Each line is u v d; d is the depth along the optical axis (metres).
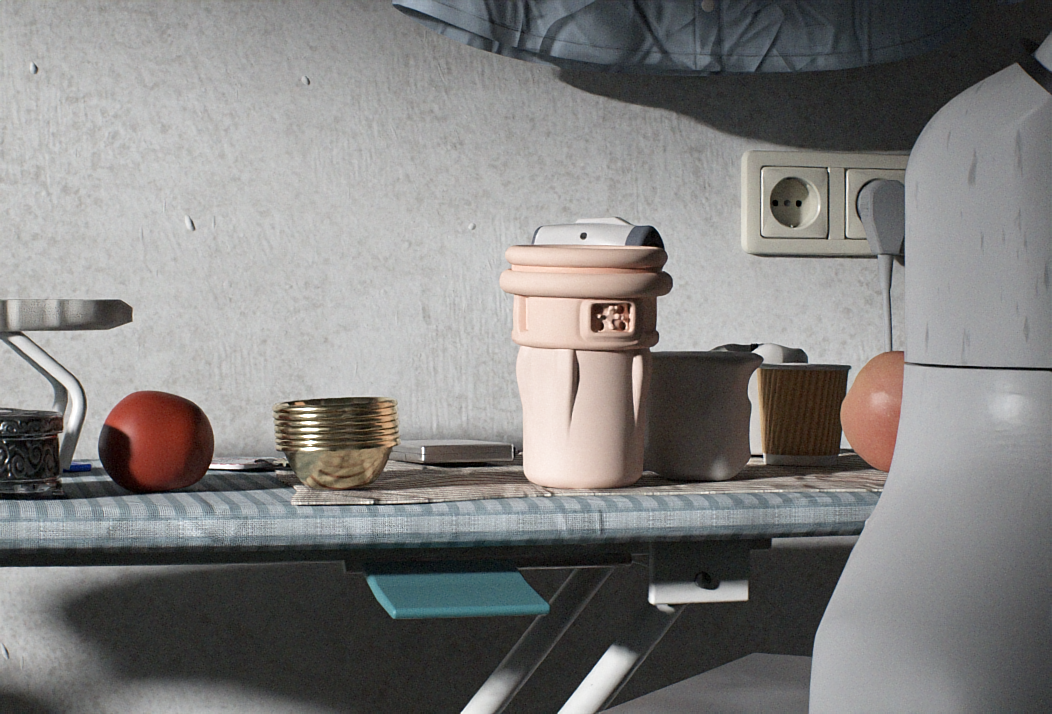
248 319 1.696
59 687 1.670
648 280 1.280
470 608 1.206
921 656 0.681
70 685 1.672
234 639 1.701
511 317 1.744
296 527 1.199
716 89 1.778
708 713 0.890
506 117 1.738
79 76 1.660
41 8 1.651
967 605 0.687
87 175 1.664
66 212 1.661
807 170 1.787
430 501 1.227
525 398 1.304
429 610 1.201
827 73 1.800
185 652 1.692
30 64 1.651
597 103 1.755
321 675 1.718
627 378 1.293
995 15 1.834
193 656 1.694
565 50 1.638
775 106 1.790
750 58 1.679
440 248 1.729
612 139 1.759
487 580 1.261
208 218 1.687
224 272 1.691
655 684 1.782
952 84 1.827
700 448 1.348
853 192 1.797
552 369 1.289
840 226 1.797
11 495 1.244
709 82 1.777
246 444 1.699
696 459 1.347
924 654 0.681
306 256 1.705
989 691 0.668
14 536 1.164
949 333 0.754
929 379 0.762
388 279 1.721
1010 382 0.737
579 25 1.639
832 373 1.460
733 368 1.352
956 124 0.753
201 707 1.696
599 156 1.757
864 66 1.807
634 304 1.283
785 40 1.684
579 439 1.288
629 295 1.275
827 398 1.460
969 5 1.757
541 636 1.491
